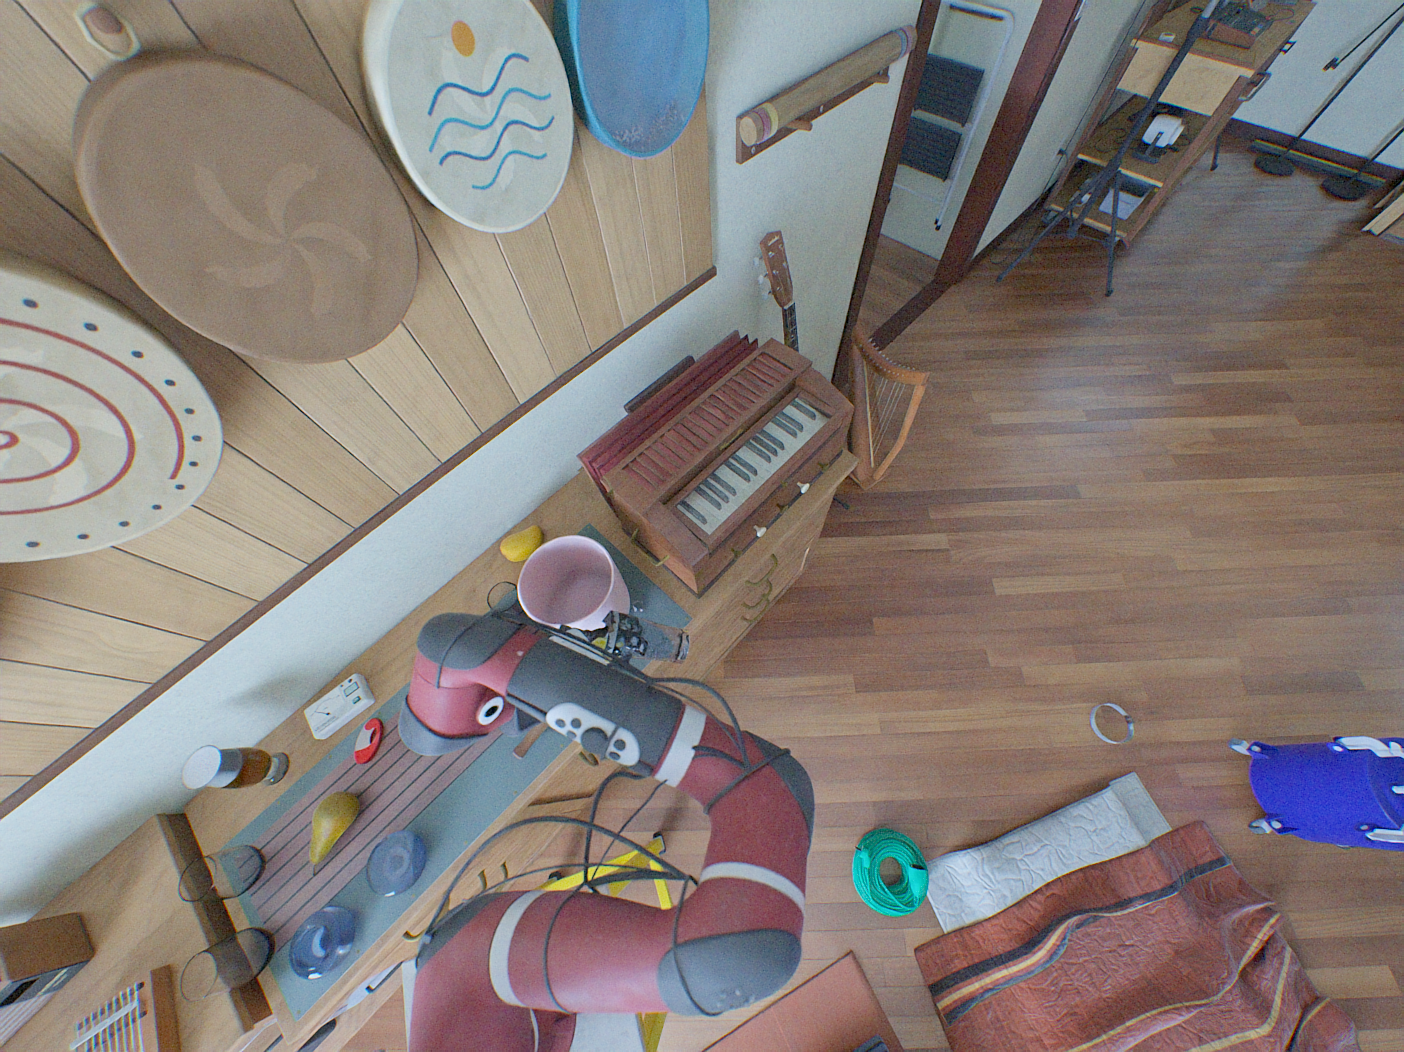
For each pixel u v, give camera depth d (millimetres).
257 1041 965
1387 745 1239
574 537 947
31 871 788
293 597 855
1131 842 1450
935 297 2649
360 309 596
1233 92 2027
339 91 498
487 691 568
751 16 805
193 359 545
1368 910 1385
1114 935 1353
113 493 520
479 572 1142
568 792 1290
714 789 483
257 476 674
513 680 481
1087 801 1525
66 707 665
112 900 842
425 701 515
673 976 375
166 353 483
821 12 903
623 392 1191
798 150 1101
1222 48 2052
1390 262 2631
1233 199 2948
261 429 642
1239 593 1832
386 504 865
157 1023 737
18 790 678
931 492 2100
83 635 628
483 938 497
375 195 535
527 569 934
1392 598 1791
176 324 516
